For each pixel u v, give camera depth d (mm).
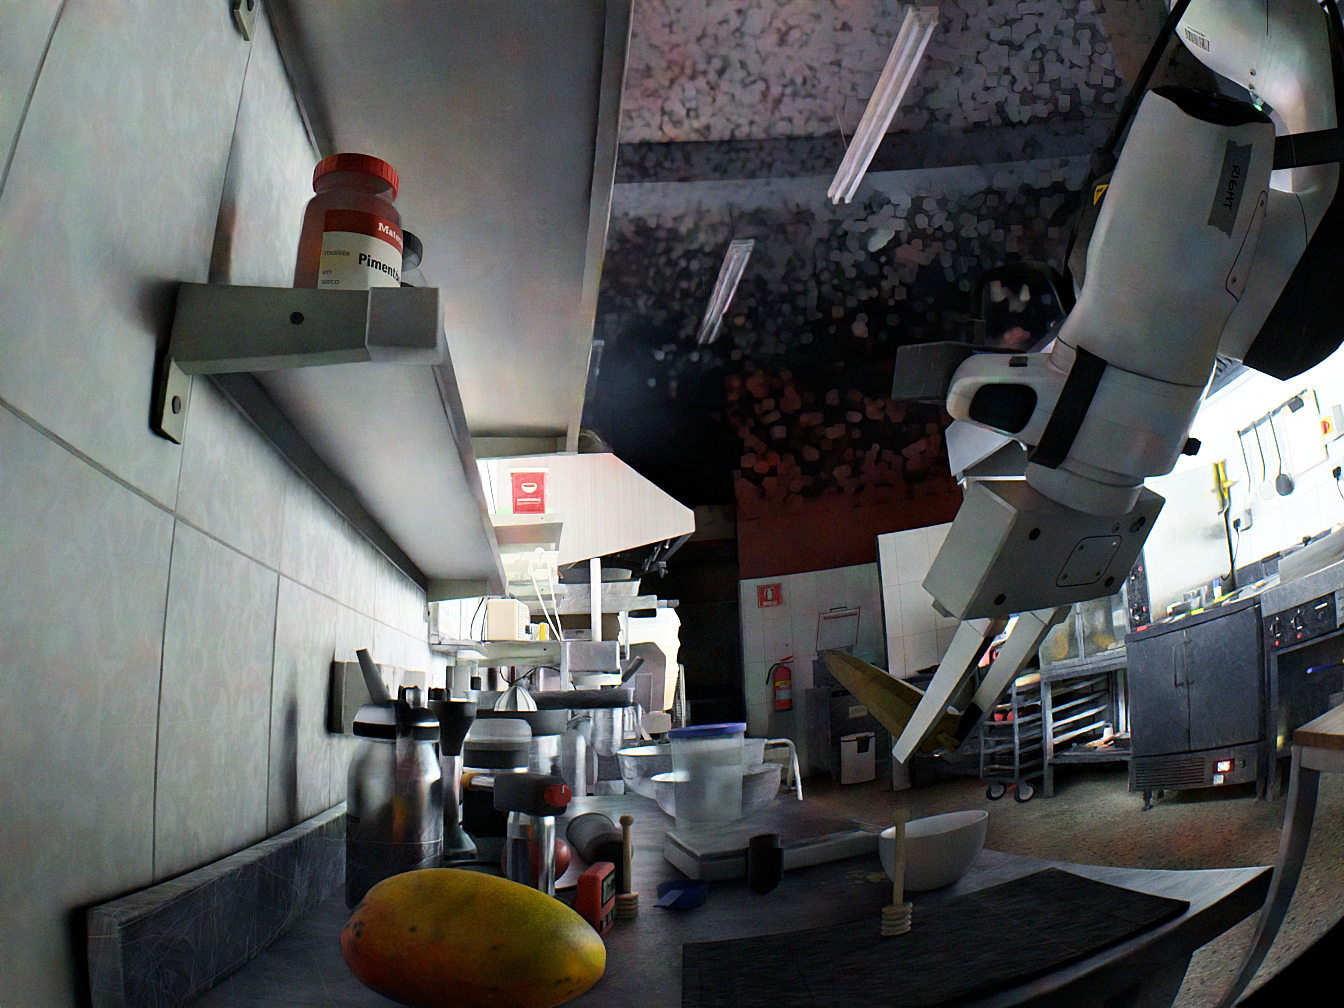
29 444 331
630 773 1189
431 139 923
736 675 7974
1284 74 456
